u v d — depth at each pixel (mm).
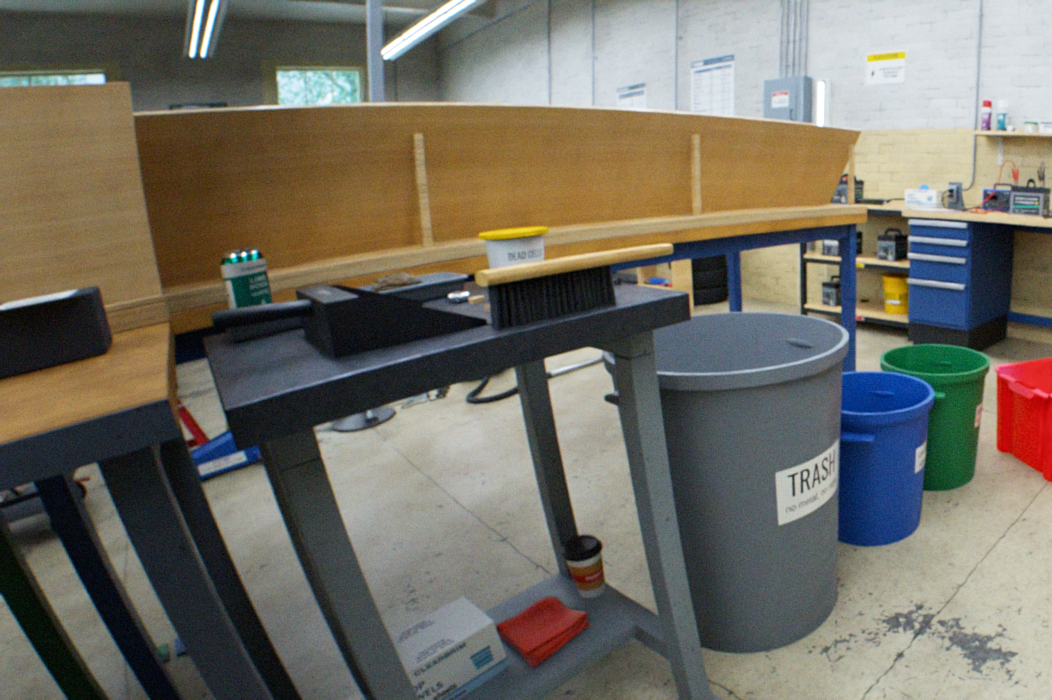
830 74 4344
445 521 1698
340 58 6127
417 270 983
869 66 4175
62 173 419
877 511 1751
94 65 3567
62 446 240
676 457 1138
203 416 2251
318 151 811
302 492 494
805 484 1267
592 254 770
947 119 4027
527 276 680
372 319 569
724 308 4888
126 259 503
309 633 1126
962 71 3878
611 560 1621
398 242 1059
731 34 4669
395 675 599
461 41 6909
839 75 4312
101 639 883
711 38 4778
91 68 3553
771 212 1866
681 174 1661
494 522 1732
